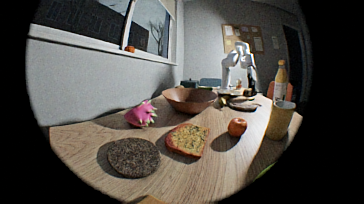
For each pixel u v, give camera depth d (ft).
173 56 4.692
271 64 3.181
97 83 1.143
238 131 0.430
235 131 0.448
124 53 1.600
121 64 1.648
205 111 1.112
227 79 2.441
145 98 2.350
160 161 0.305
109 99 1.335
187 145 0.452
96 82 1.127
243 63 1.917
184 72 5.900
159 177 0.192
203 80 4.437
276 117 0.228
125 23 2.087
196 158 0.330
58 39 0.448
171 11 4.339
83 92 0.881
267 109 0.641
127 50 1.802
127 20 2.068
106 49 1.226
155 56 3.442
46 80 0.300
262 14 3.396
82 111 0.791
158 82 3.014
